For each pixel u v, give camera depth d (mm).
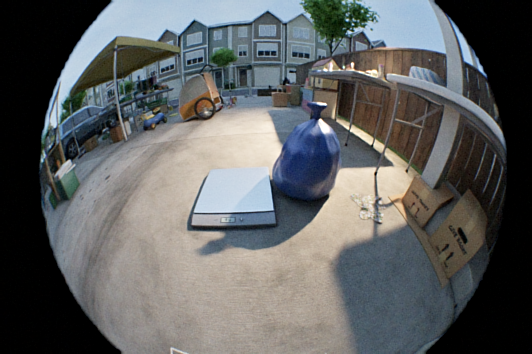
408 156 1141
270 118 2203
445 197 436
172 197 766
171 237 548
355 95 1105
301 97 3290
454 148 359
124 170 1003
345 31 2793
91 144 1748
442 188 500
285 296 390
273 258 515
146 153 1290
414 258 408
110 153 1416
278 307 357
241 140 1459
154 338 144
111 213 571
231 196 735
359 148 1374
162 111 3298
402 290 309
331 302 355
